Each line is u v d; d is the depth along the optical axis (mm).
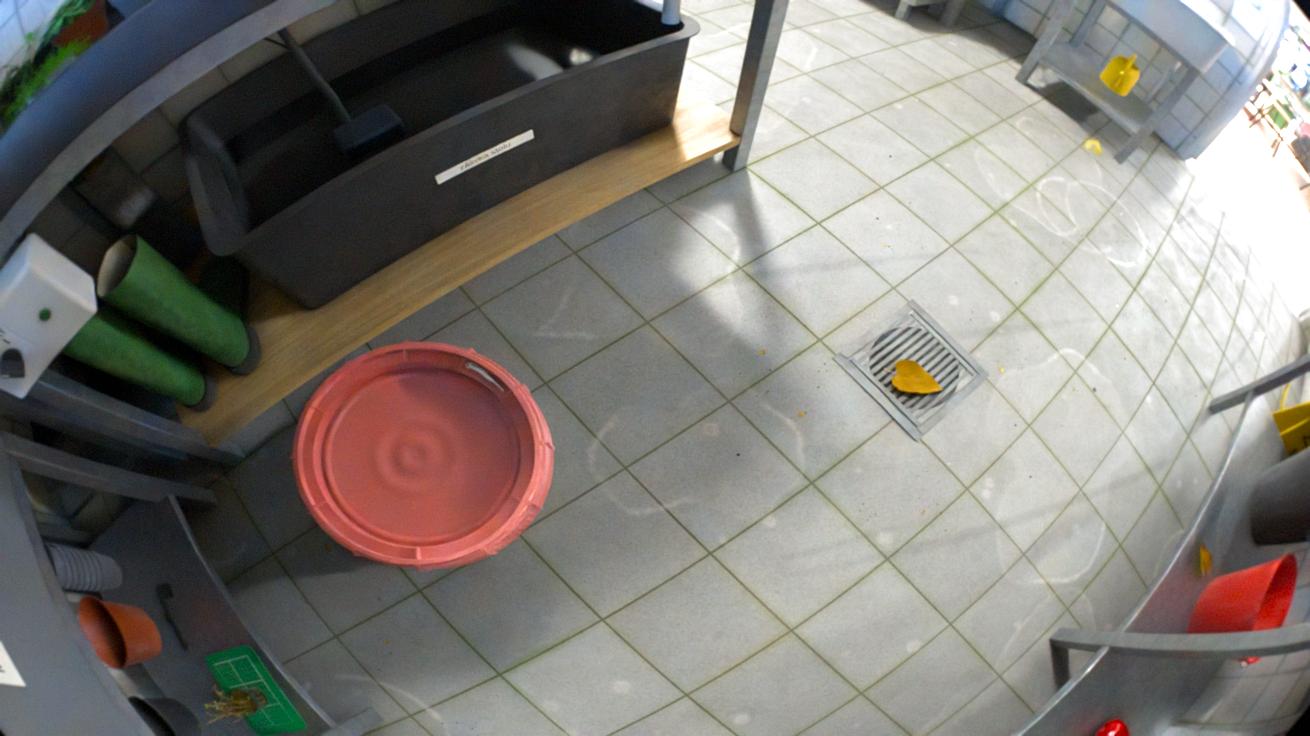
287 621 800
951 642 810
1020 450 941
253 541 852
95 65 205
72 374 787
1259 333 1069
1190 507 880
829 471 929
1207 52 621
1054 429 956
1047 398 979
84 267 857
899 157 1186
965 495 912
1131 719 533
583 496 909
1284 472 594
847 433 953
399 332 1005
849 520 898
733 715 771
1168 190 1250
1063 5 961
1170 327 1053
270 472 902
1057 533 879
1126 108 1170
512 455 693
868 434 952
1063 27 1368
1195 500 886
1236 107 937
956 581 854
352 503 665
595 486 916
